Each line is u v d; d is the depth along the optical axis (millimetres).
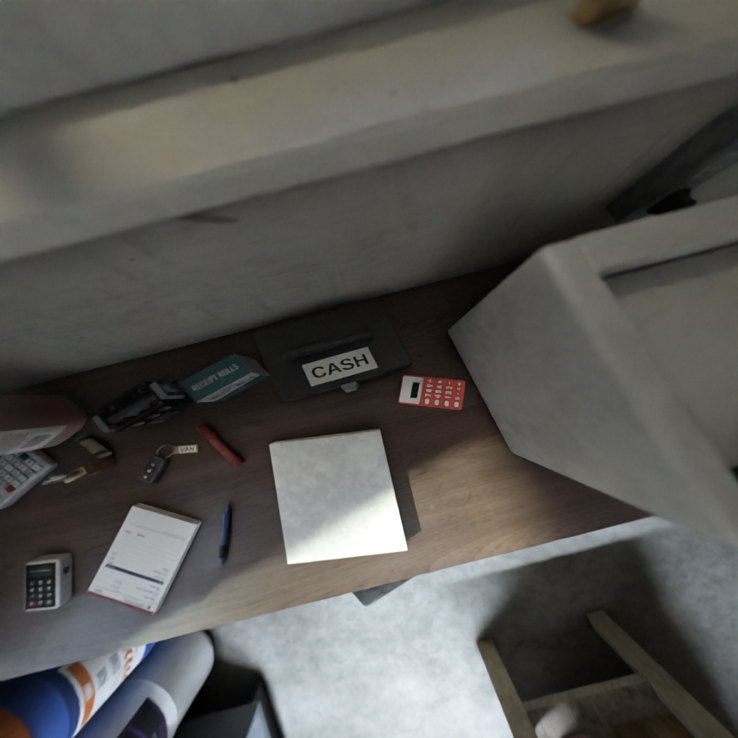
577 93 138
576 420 199
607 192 277
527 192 242
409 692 941
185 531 349
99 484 374
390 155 146
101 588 342
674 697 690
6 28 116
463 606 978
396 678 950
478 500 348
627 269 168
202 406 386
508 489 349
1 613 352
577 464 222
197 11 124
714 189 334
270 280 282
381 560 342
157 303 270
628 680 746
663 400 142
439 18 140
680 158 233
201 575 348
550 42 134
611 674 923
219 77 140
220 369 332
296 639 985
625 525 999
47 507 372
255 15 130
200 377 331
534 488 348
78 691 624
